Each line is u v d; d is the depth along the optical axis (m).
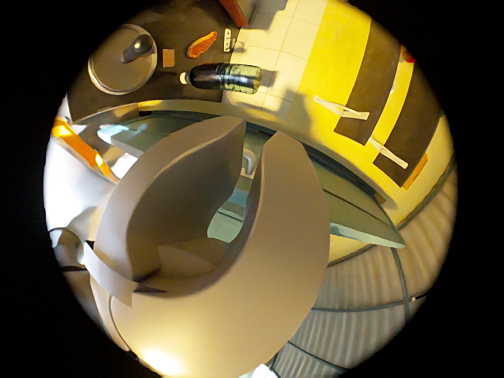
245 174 0.172
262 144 0.349
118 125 0.261
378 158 0.284
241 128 0.050
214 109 0.396
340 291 0.724
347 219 0.159
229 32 0.115
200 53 0.125
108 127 0.225
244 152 0.150
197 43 0.089
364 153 0.323
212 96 0.291
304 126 0.362
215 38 0.107
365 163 0.347
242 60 0.232
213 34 0.091
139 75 0.052
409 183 0.141
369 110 0.135
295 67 0.215
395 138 0.171
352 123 0.213
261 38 0.153
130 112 0.358
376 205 0.346
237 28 0.116
